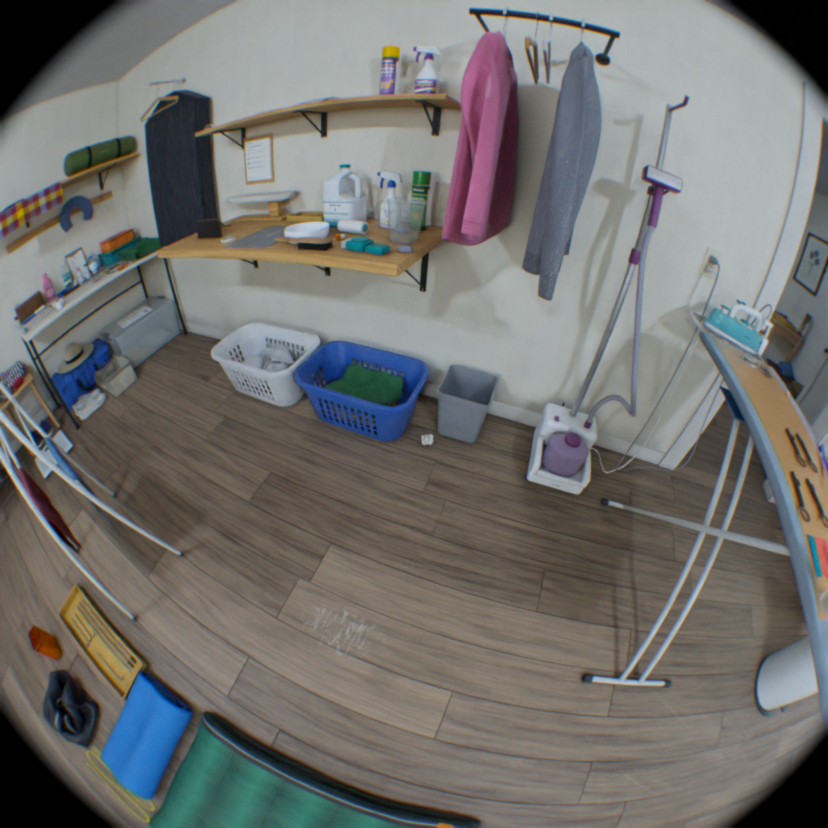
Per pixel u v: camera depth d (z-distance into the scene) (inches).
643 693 30.78
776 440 19.41
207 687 29.19
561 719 29.97
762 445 19.13
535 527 52.25
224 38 29.01
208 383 72.34
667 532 51.00
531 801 21.11
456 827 17.58
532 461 55.49
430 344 65.55
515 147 33.54
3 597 21.96
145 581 37.80
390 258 36.03
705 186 29.39
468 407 58.28
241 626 36.86
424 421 68.16
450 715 31.27
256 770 20.74
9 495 38.11
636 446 62.45
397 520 52.05
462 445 64.25
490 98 19.54
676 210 34.05
